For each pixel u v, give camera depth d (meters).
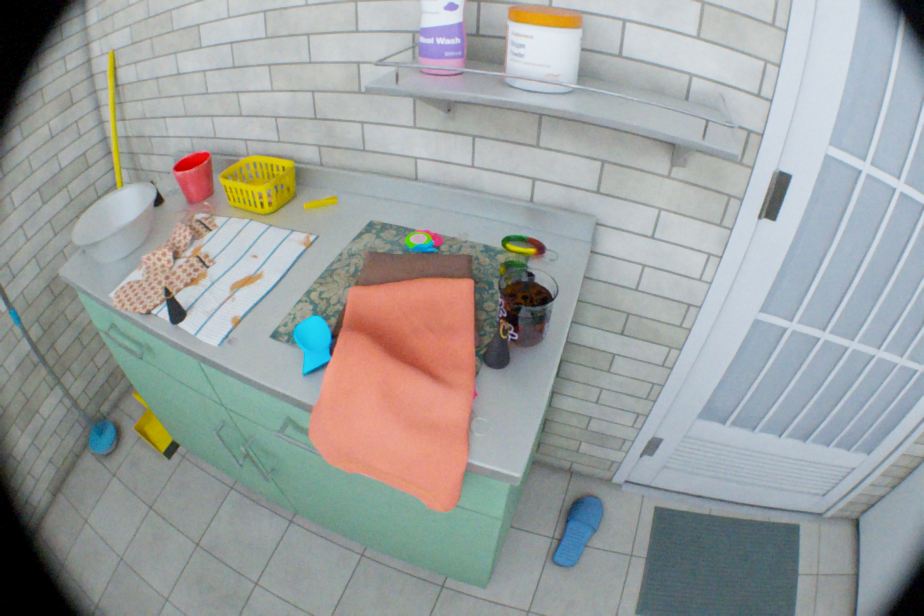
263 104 0.898
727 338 0.919
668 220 0.794
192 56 0.852
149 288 0.721
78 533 1.006
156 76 0.920
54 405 1.113
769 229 0.732
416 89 0.588
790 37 0.495
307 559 1.162
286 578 1.105
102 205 0.836
